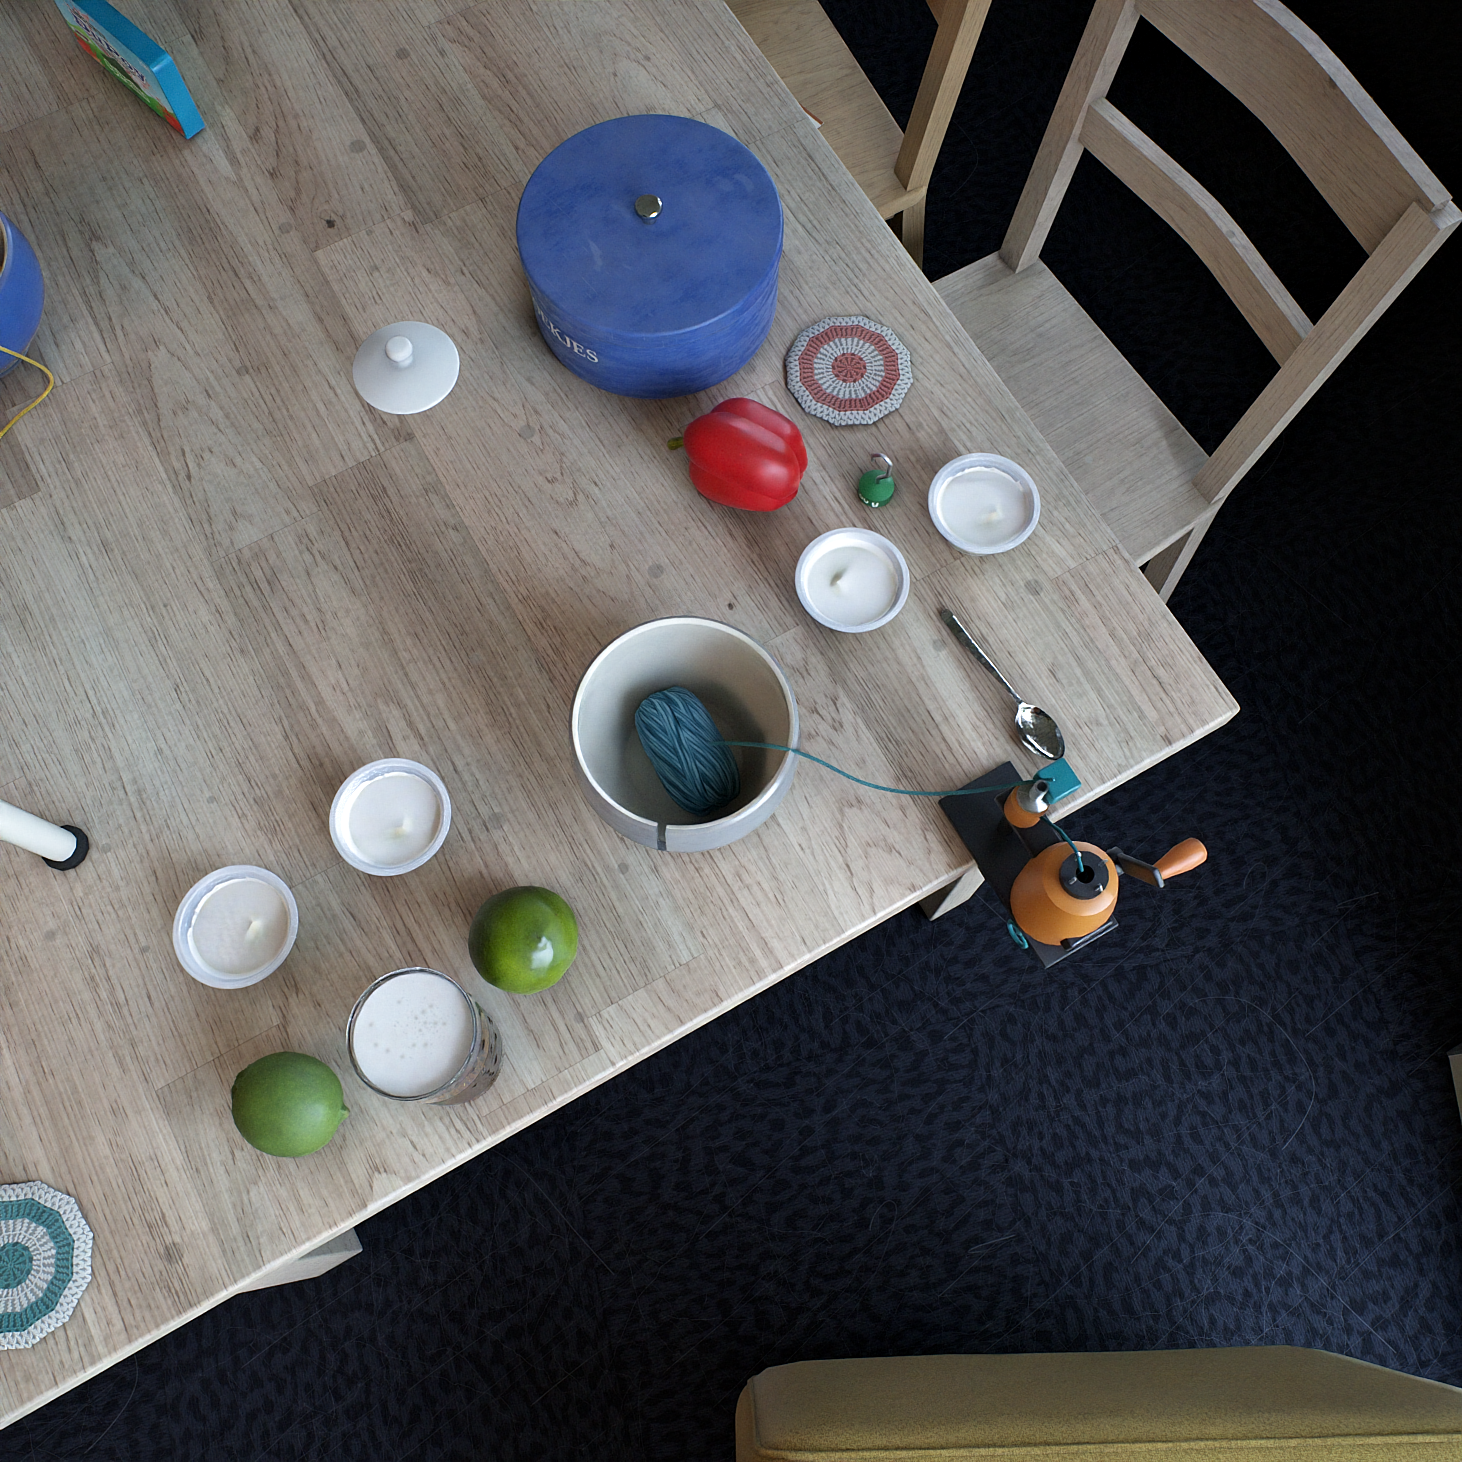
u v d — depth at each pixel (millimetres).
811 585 955
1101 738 949
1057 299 1422
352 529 1004
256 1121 814
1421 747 1735
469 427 1031
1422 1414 980
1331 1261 1538
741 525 1004
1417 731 1742
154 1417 1492
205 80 1140
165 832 930
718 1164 1575
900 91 2077
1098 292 1959
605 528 1003
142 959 902
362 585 989
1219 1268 1536
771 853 924
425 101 1132
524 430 1030
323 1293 1532
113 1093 874
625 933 906
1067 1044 1617
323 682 965
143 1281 838
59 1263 837
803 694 961
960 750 947
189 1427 1488
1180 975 1643
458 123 1124
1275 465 1867
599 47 1149
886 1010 1631
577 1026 887
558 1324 1520
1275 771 1725
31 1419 1491
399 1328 1520
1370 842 1695
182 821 933
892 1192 1564
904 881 917
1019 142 2045
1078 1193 1563
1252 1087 1600
